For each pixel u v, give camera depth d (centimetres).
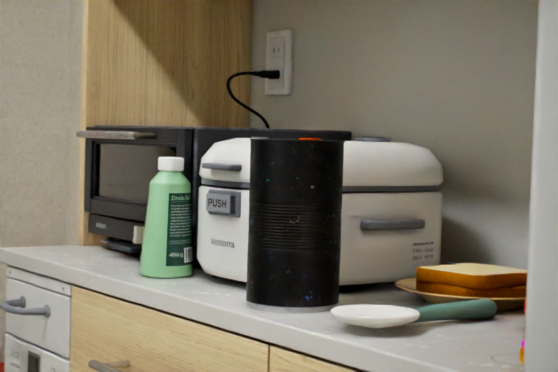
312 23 178.0
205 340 120.4
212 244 134.2
